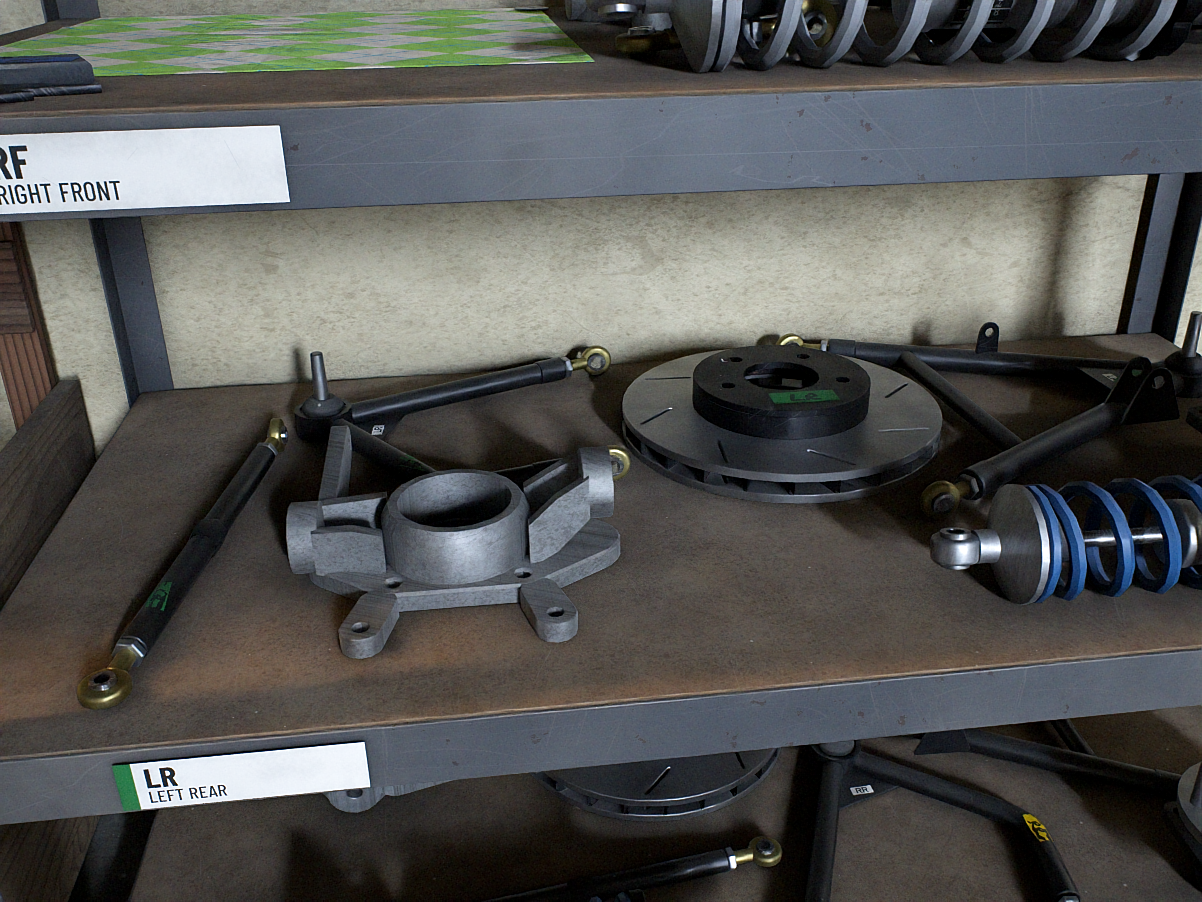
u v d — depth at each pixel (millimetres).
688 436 985
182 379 1188
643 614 784
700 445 968
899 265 1239
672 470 969
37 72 545
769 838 1063
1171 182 1219
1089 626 765
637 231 1182
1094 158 580
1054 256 1259
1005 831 1087
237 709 695
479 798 1136
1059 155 577
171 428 1081
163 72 624
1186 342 1117
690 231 1190
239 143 518
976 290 1265
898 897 1016
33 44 779
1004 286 1267
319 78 599
